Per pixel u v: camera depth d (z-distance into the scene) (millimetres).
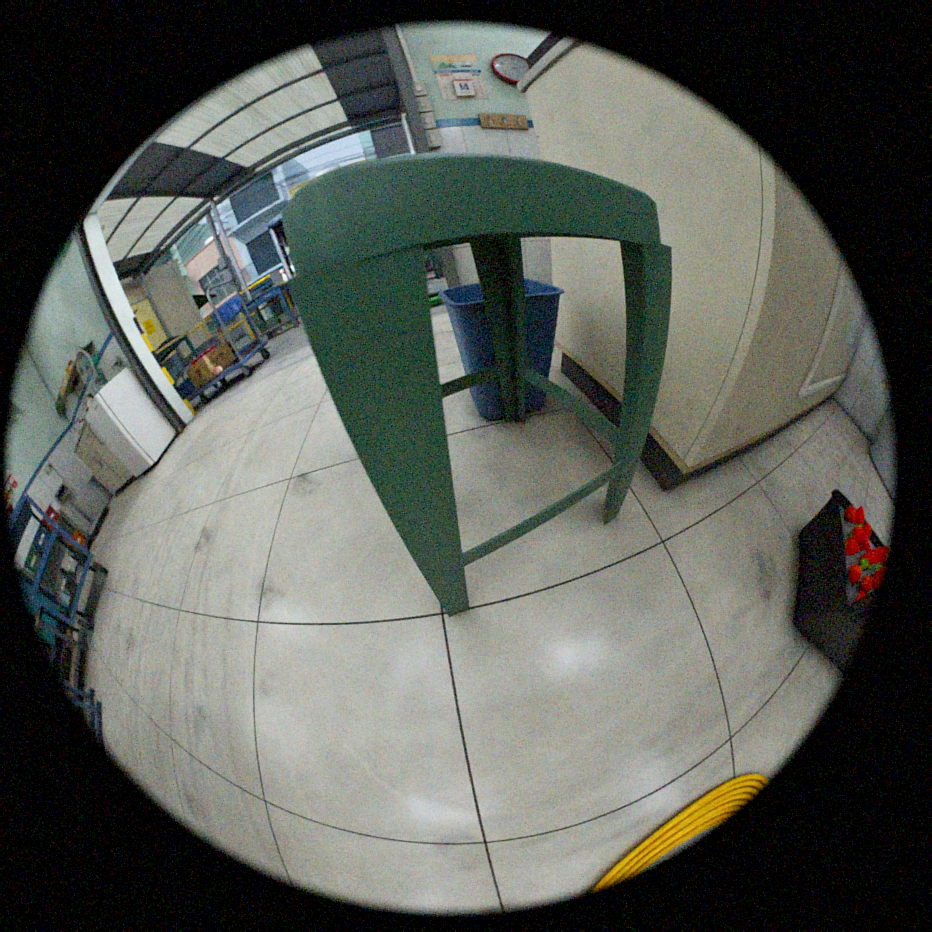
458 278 1256
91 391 727
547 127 184
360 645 327
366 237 67
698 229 121
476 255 295
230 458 812
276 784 132
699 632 215
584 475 460
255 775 133
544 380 411
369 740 219
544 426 571
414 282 85
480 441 577
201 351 2520
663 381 320
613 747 154
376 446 126
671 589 278
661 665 211
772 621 146
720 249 110
